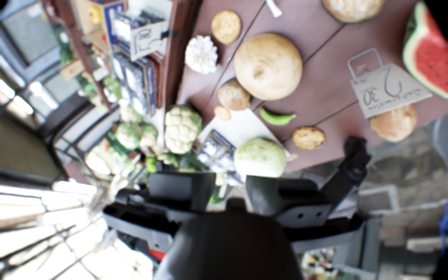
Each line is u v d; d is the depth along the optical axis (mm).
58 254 818
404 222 755
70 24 584
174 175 74
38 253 483
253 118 419
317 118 286
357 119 215
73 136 2103
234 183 759
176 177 74
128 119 754
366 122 202
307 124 316
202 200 99
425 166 407
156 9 249
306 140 341
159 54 366
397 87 75
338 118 248
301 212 56
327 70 200
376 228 966
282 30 198
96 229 2102
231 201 53
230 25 238
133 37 200
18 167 606
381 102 91
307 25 164
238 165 447
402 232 823
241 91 324
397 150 600
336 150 302
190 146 712
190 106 555
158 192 77
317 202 57
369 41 112
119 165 7150
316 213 55
